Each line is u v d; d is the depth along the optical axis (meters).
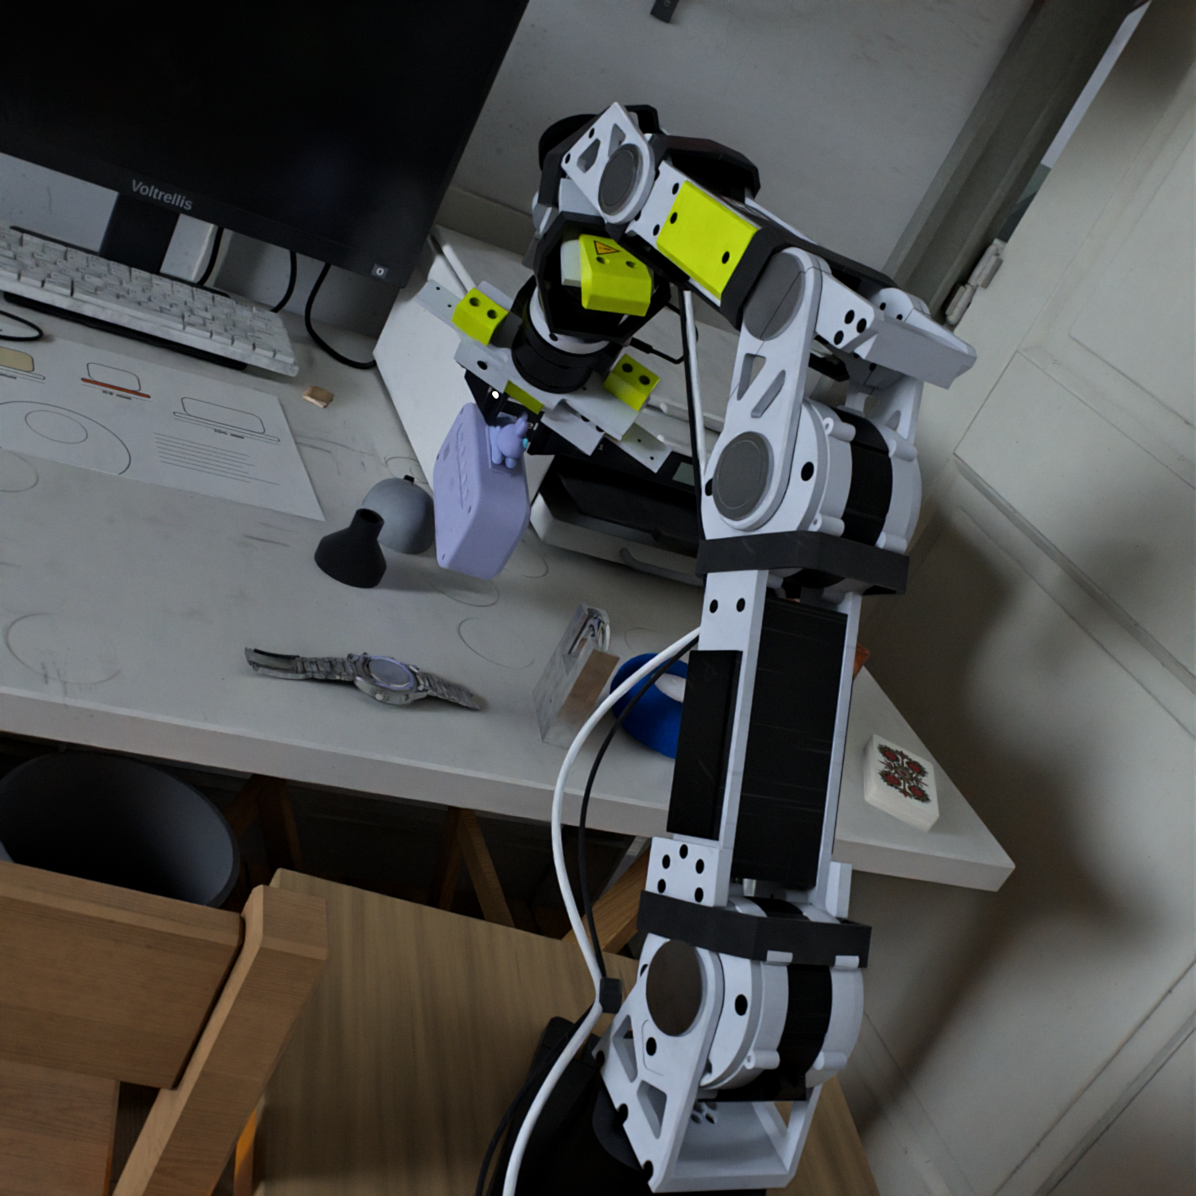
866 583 0.663
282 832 1.585
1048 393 1.588
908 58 1.536
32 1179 0.853
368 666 0.927
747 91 1.502
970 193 1.635
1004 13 1.540
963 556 1.657
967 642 1.625
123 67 1.165
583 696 0.955
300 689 0.894
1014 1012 1.463
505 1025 0.769
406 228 1.314
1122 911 1.379
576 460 1.294
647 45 1.443
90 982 0.545
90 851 1.494
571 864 2.031
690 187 0.742
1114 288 1.544
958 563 1.662
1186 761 1.353
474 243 1.386
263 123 1.224
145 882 1.504
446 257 1.349
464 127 1.279
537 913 2.044
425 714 0.934
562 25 1.407
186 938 0.542
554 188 0.871
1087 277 1.588
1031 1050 1.435
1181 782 1.353
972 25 1.536
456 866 1.825
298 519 1.084
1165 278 1.487
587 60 1.433
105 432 1.061
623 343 0.894
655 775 0.999
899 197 1.627
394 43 1.220
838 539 0.622
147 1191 0.599
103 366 1.154
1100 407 1.524
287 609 0.967
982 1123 1.468
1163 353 1.471
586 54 1.430
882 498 0.638
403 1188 0.648
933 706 1.650
